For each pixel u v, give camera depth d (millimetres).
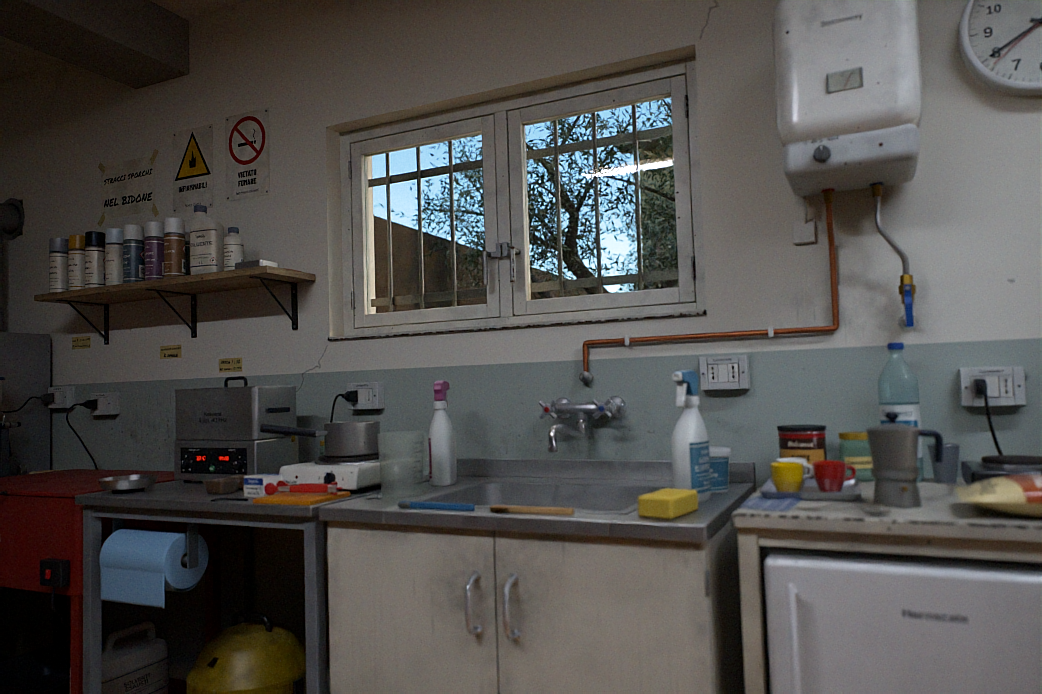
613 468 1987
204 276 2364
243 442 2128
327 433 1985
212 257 2418
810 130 1575
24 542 2153
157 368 2754
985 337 1650
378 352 2338
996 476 1364
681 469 1555
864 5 1532
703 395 1906
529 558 1466
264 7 2588
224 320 2620
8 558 2182
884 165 1546
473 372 2192
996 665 1132
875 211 1682
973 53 1640
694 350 1920
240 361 2581
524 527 1450
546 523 1431
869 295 1751
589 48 2070
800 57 1582
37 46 2487
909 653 1181
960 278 1674
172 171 2755
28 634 3016
